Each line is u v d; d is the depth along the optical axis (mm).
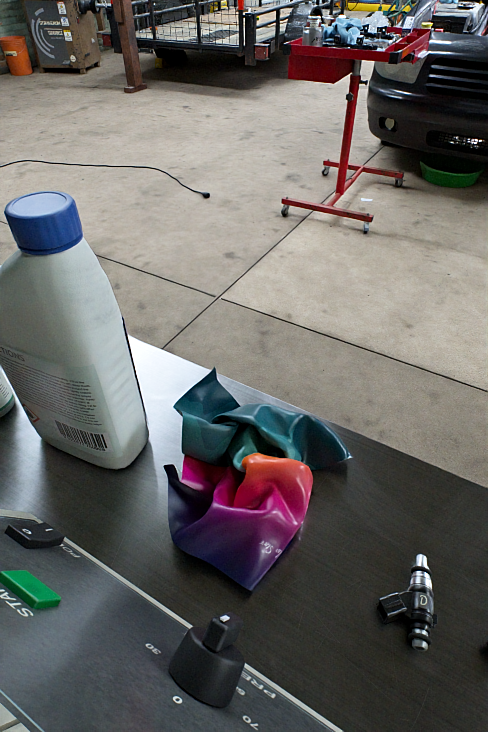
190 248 2485
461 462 1464
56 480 395
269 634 306
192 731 158
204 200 2934
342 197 2945
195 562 342
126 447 385
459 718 273
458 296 2131
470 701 278
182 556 345
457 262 2351
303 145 3679
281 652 299
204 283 2233
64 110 4497
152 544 352
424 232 2590
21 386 360
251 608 318
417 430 1560
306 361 1818
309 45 2093
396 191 3005
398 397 1672
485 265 2327
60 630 178
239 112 4383
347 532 358
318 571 336
